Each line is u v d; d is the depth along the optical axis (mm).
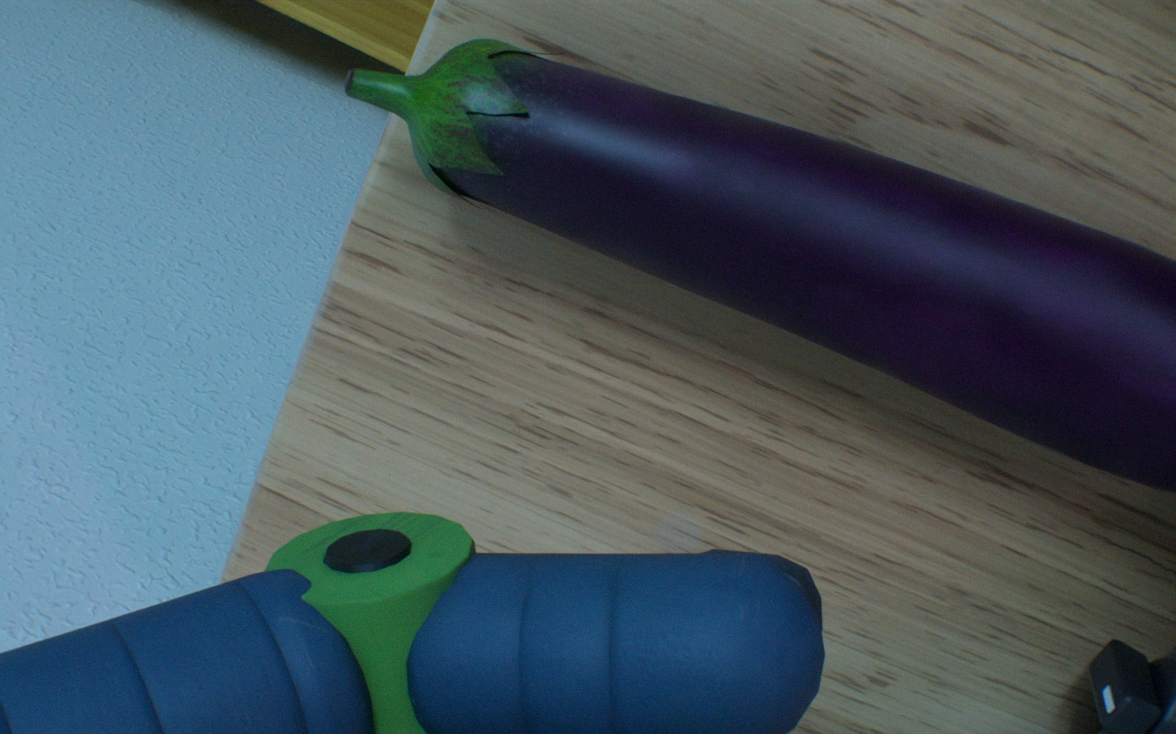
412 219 347
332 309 359
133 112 701
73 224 591
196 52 794
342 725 96
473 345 358
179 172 668
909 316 297
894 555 367
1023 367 297
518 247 347
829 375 350
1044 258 295
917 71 319
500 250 348
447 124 294
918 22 314
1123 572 361
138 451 487
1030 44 313
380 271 354
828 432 356
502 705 97
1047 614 368
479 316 355
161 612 97
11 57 698
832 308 300
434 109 296
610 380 357
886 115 323
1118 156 320
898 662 379
